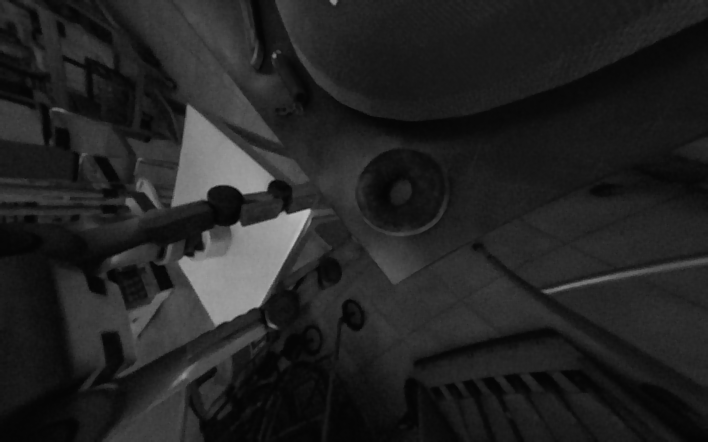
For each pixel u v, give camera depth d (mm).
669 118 120
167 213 62
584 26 93
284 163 1436
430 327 978
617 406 680
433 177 140
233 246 419
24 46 1870
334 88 163
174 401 1349
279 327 59
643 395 715
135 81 2052
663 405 704
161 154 2557
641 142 123
